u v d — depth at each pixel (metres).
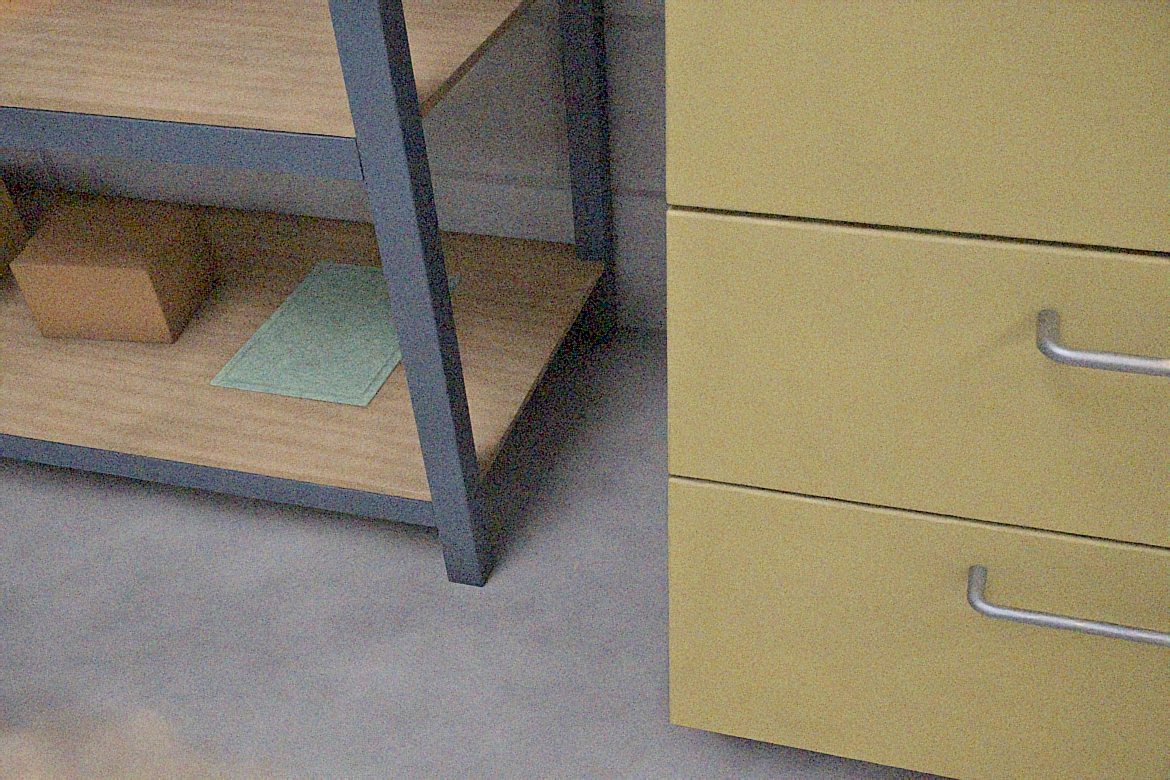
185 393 1.287
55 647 1.193
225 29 1.026
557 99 1.364
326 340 1.350
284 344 1.347
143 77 0.954
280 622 1.207
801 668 0.890
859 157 0.589
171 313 1.346
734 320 0.679
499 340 1.341
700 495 0.787
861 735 0.930
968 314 0.636
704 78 0.581
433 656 1.166
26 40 1.024
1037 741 0.878
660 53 1.291
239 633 1.198
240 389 1.289
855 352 0.673
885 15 0.537
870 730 0.922
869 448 0.720
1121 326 0.617
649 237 1.462
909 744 0.922
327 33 1.010
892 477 0.732
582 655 1.160
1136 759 0.863
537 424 1.433
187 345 1.356
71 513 1.343
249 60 0.972
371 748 1.087
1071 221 0.584
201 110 0.902
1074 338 0.630
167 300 1.335
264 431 1.233
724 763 1.061
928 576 0.785
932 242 0.612
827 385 0.695
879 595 0.811
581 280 1.429
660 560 1.253
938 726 0.896
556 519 1.306
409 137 0.880
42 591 1.253
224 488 1.227
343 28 0.818
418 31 1.006
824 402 0.704
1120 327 0.618
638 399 1.462
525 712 1.111
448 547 1.199
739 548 0.814
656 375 1.498
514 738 1.089
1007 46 0.533
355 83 0.847
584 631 1.183
